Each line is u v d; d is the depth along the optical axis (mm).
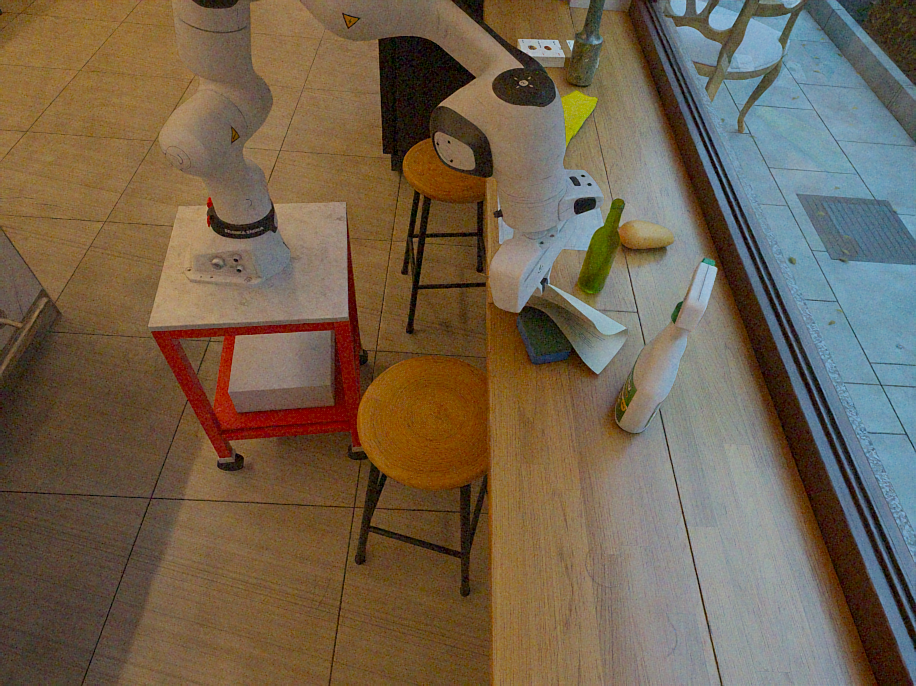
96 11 3351
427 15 741
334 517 1616
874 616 701
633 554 764
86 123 2671
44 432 1709
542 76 645
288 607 1464
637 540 777
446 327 2072
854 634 722
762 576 759
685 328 705
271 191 2468
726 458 865
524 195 706
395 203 2479
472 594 1516
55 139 2580
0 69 2898
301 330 1236
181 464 1679
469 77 2231
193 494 1627
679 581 747
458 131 689
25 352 1836
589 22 1414
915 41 3450
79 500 1593
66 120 2674
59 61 2986
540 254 765
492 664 674
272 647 1406
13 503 1574
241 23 881
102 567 1490
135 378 1846
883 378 2077
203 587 1479
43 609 1421
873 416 1968
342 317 1219
